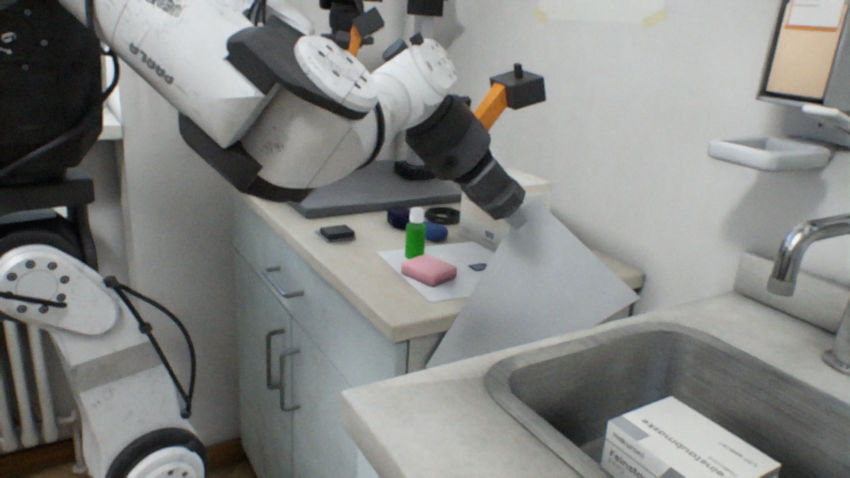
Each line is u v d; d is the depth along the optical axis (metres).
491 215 0.826
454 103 0.773
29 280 0.701
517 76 0.800
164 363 0.842
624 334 0.777
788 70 0.757
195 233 1.585
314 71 0.482
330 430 1.142
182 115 0.498
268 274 1.236
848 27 0.693
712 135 0.952
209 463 1.803
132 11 0.457
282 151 0.516
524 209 0.892
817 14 0.721
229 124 0.482
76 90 0.655
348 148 0.532
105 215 1.654
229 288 1.679
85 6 0.458
